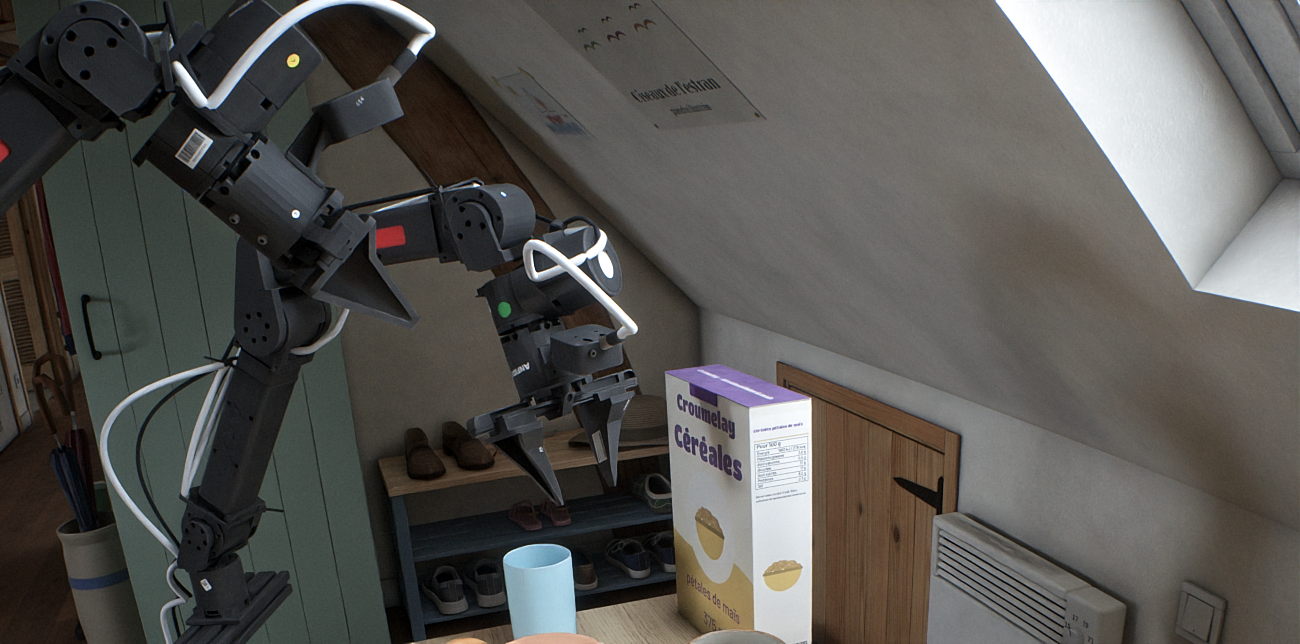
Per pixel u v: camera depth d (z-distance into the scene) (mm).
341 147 2661
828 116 1255
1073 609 1599
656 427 2921
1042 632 1715
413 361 2948
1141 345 1156
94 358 2241
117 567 2727
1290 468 1106
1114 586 1605
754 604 1002
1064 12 811
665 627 1166
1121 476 1539
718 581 1071
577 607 3110
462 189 861
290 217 610
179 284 2237
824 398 2448
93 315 2207
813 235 1727
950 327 1622
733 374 1049
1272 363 953
